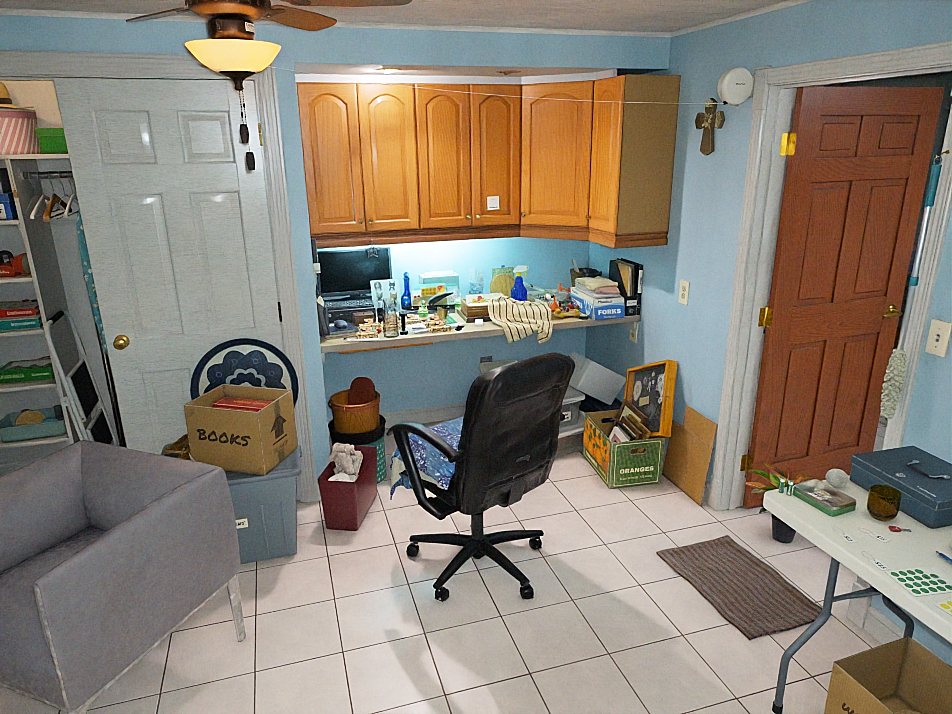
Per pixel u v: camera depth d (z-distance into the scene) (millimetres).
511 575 2871
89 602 1853
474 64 3087
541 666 2376
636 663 2384
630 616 2617
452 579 2850
